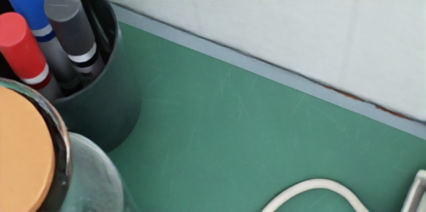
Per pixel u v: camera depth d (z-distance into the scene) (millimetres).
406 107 578
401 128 577
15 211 315
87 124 526
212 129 582
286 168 570
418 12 464
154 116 587
